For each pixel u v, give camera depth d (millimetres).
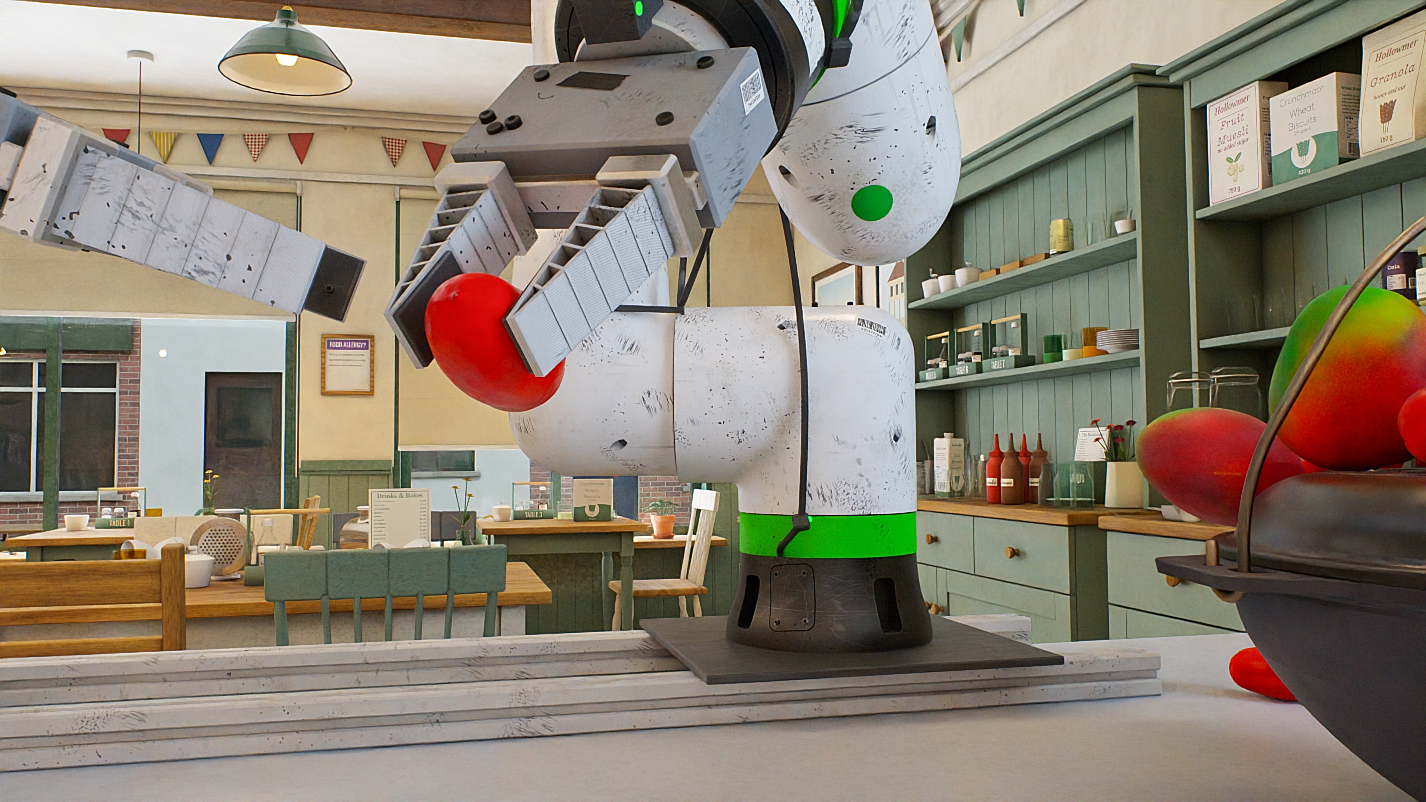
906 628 785
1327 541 428
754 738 680
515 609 2439
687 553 5275
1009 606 2897
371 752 654
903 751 647
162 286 5178
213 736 645
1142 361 2727
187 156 5251
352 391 5369
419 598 2007
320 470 5314
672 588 4895
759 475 807
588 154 361
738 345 795
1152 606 2325
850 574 778
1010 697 761
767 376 786
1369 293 501
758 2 389
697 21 393
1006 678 762
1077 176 3328
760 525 806
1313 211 2438
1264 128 2365
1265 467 583
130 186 298
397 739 666
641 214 337
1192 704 762
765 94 387
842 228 562
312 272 315
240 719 646
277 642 1968
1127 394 3085
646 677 722
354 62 4757
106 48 4573
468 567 2034
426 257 352
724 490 5819
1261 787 573
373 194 5453
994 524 2976
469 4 3882
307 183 5379
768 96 389
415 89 5112
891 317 830
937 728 701
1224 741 664
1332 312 460
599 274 329
